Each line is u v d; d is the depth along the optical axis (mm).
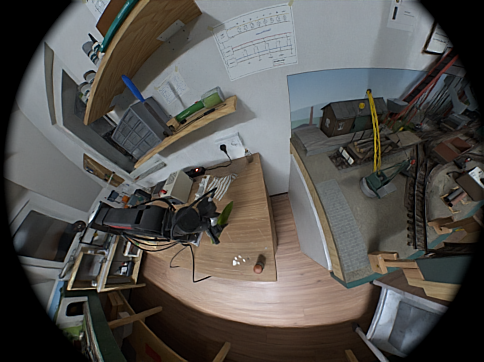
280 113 448
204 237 430
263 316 500
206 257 366
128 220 152
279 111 440
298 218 774
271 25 167
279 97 384
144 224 151
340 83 286
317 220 377
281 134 550
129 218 155
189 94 348
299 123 483
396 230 139
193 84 318
